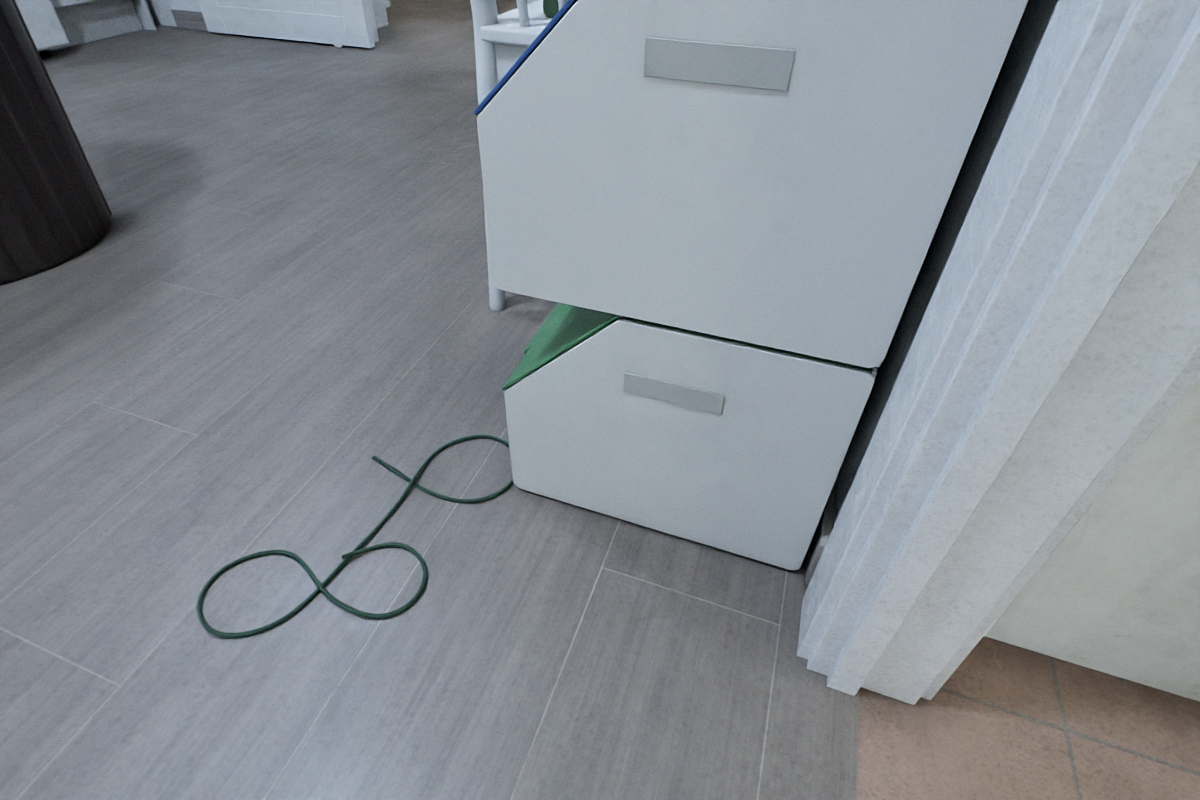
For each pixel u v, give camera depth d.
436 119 1.948
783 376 0.560
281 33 2.731
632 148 0.481
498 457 0.857
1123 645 0.603
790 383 0.562
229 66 2.424
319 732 0.588
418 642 0.655
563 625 0.670
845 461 0.703
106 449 0.866
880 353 0.512
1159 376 0.344
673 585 0.708
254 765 0.566
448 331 1.083
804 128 0.430
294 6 2.637
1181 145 0.273
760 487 0.653
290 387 0.968
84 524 0.769
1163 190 0.285
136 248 1.306
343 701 0.609
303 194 1.516
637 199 0.505
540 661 0.640
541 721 0.596
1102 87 0.279
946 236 0.491
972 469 0.410
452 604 0.689
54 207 1.216
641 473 0.706
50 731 0.588
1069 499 0.411
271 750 0.576
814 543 0.704
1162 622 0.570
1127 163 0.283
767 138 0.442
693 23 0.415
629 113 0.466
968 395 0.391
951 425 0.408
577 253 0.557
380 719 0.597
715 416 0.616
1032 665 0.639
